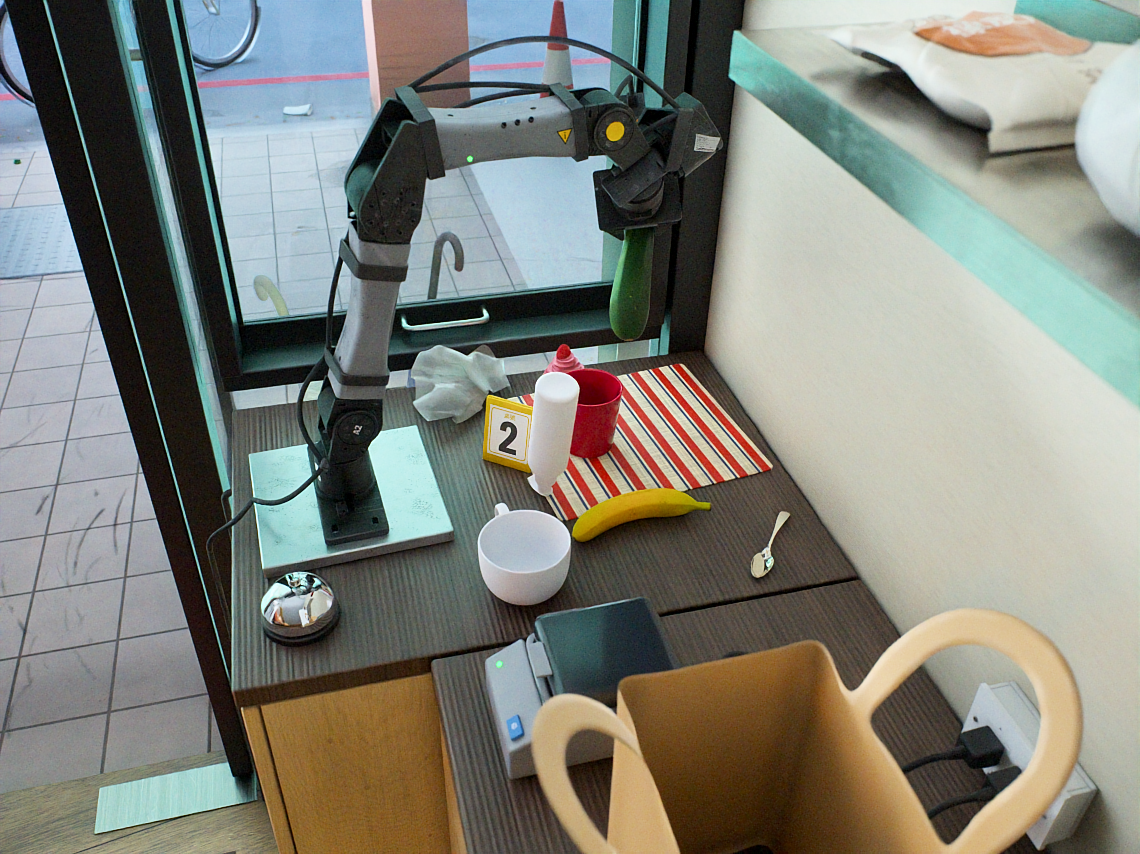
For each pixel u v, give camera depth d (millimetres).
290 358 1426
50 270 3603
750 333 1389
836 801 748
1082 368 784
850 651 1077
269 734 1070
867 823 705
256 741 1074
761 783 845
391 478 1268
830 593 1146
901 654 680
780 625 1105
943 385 966
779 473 1319
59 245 3760
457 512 1245
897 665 680
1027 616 891
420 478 1269
